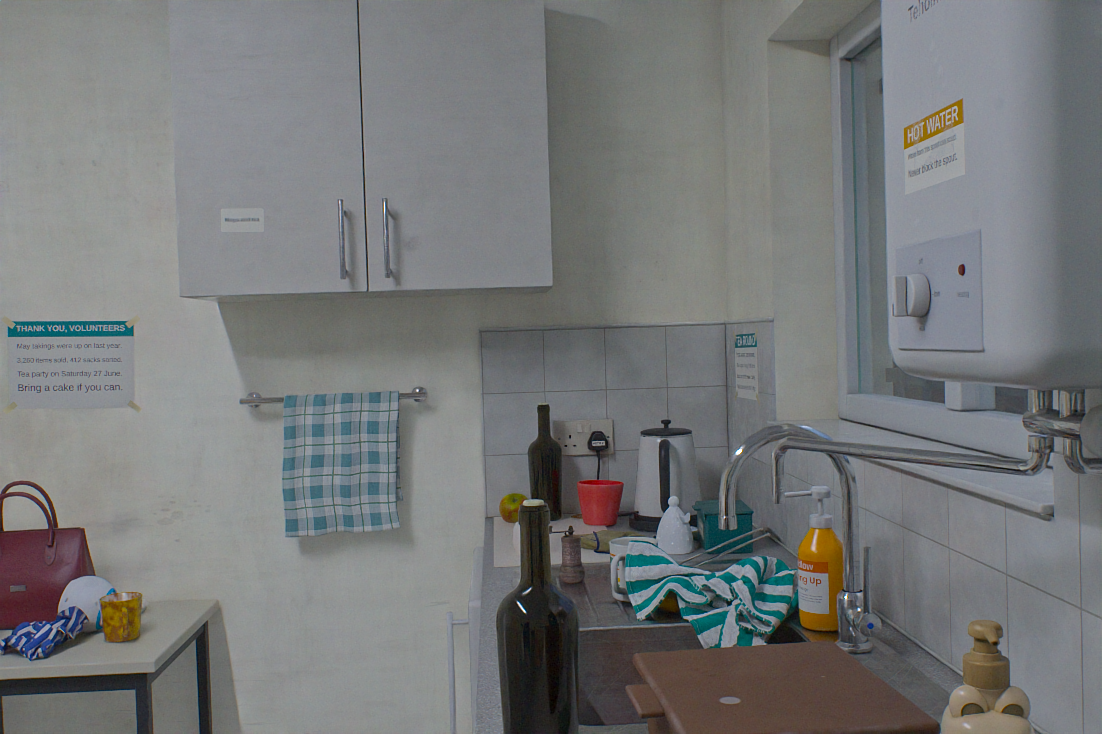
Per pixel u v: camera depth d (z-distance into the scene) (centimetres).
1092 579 102.4
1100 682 101.6
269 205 223.8
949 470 136.2
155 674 214.6
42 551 234.6
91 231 252.1
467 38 225.2
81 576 233.9
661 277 260.1
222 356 254.5
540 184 226.9
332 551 257.2
